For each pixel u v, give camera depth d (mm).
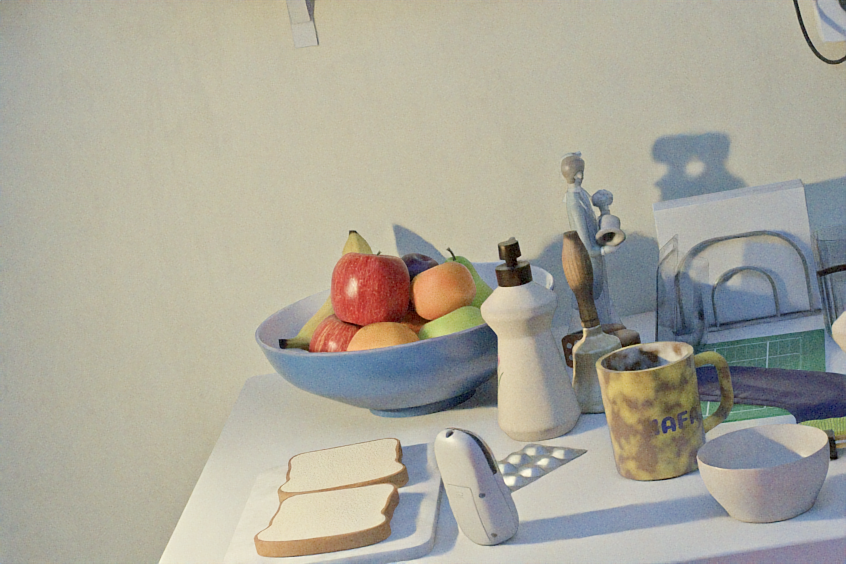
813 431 1739
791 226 2200
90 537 2451
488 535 1752
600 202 2234
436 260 2352
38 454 2432
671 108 2298
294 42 2303
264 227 2355
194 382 2401
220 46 2311
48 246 2374
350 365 2036
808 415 1910
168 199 2354
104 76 2327
